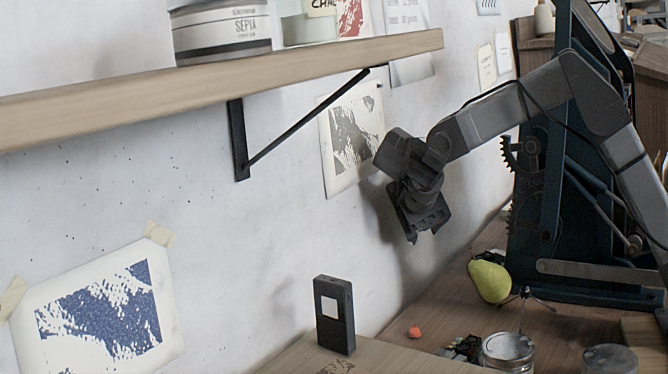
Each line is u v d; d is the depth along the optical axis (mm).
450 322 920
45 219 541
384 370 658
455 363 635
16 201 521
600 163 830
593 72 654
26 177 529
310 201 840
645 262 820
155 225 634
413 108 1088
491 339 749
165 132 652
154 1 647
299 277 817
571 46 849
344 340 708
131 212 614
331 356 717
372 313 963
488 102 769
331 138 878
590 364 618
